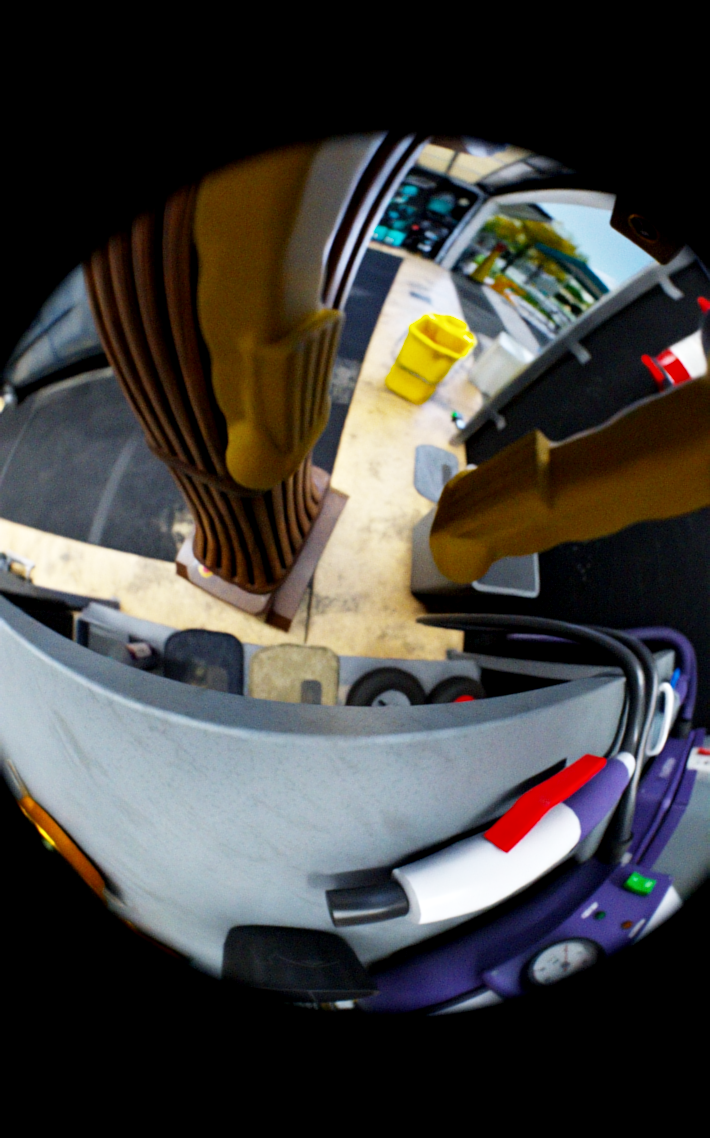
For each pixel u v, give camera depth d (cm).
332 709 9.8
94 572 57.1
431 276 217.0
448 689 77.1
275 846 5.1
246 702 8.4
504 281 310.9
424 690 81.9
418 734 8.1
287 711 8.6
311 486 62.1
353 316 130.7
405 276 186.2
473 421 111.6
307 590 93.0
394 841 6.7
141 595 66.9
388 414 121.5
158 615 69.0
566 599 67.1
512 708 11.1
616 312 33.5
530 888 8.4
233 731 5.9
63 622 15.9
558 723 10.8
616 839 7.9
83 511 55.0
